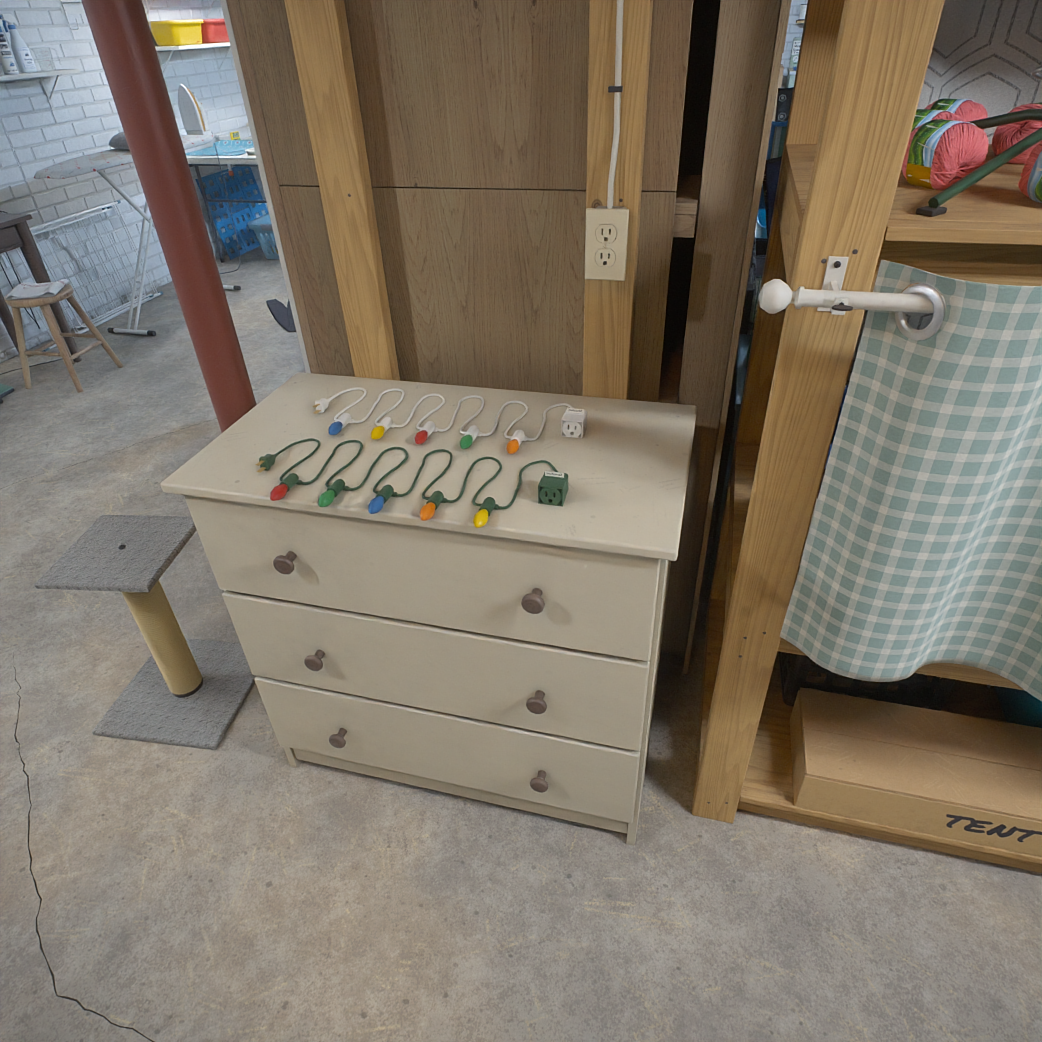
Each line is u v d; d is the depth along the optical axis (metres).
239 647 1.996
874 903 1.387
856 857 1.462
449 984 1.298
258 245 5.675
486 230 1.323
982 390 0.779
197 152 4.923
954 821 1.349
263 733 1.773
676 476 1.134
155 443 3.036
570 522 1.043
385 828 1.553
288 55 1.236
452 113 1.221
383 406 1.378
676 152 1.166
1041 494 0.895
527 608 1.092
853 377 0.879
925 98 1.276
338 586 1.233
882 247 0.851
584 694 1.229
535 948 1.342
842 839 1.495
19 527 2.555
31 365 3.805
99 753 1.742
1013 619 1.007
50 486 2.779
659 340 1.358
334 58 1.157
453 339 1.472
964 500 0.862
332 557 1.193
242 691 1.864
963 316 0.744
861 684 1.646
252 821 1.578
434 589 1.173
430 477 1.159
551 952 1.336
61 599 2.221
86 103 4.157
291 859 1.503
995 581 0.983
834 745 1.430
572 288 1.344
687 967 1.306
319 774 1.670
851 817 1.421
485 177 1.268
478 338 1.456
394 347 1.479
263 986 1.306
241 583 1.299
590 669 1.188
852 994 1.261
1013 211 0.839
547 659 1.202
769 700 1.670
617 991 1.279
